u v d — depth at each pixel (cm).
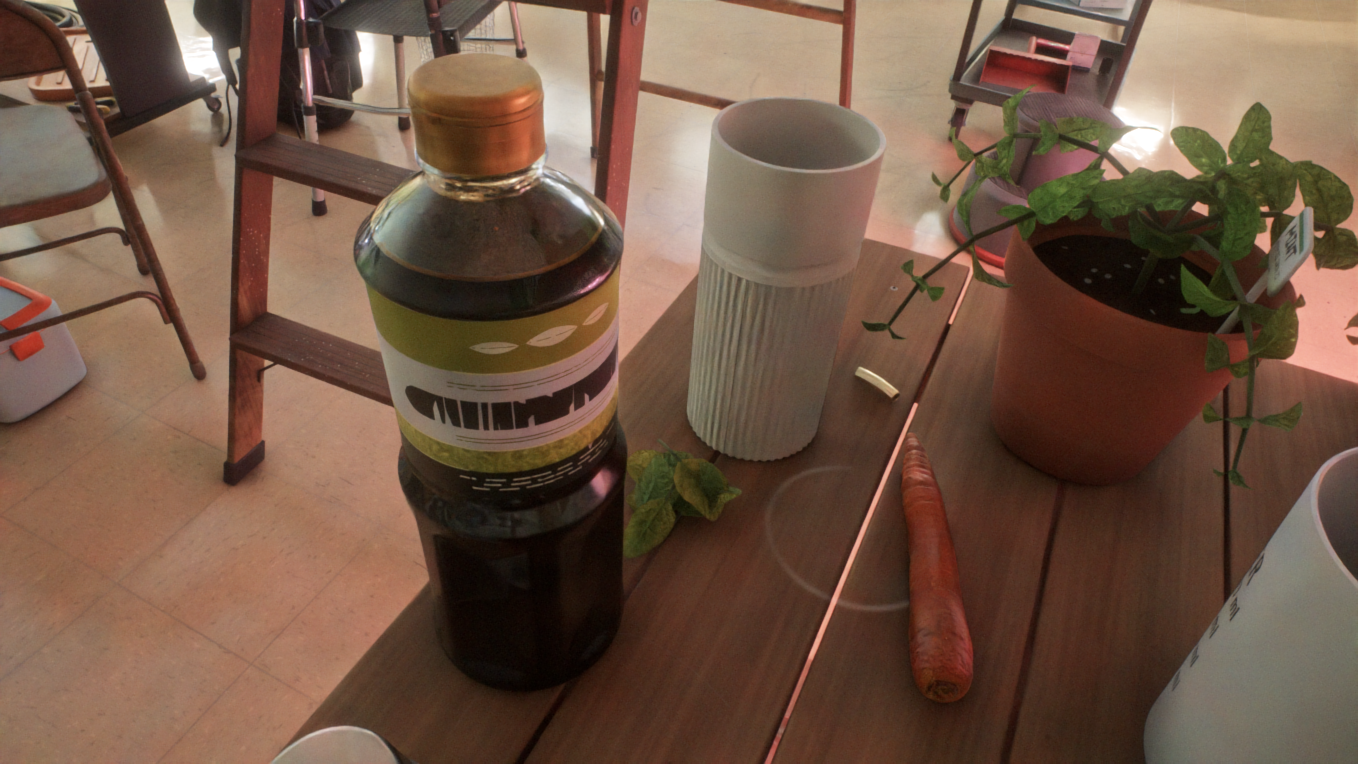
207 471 155.9
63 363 165.3
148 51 239.6
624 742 35.5
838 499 46.2
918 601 39.0
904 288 62.0
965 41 251.7
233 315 139.5
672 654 38.7
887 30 358.2
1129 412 42.5
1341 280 229.5
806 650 39.3
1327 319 214.6
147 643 129.2
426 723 35.7
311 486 154.6
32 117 163.1
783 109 41.8
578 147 261.5
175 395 170.3
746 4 199.4
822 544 43.9
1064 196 37.1
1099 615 41.6
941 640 36.6
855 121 40.6
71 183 147.9
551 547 30.1
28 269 200.0
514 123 22.1
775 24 355.6
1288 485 49.0
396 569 142.2
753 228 38.1
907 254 65.5
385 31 195.5
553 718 36.2
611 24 100.4
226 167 241.1
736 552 43.1
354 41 247.9
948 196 50.7
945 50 344.2
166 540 143.8
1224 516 48.0
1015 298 44.5
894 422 51.1
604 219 25.9
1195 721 32.2
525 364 24.7
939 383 54.1
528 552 30.0
